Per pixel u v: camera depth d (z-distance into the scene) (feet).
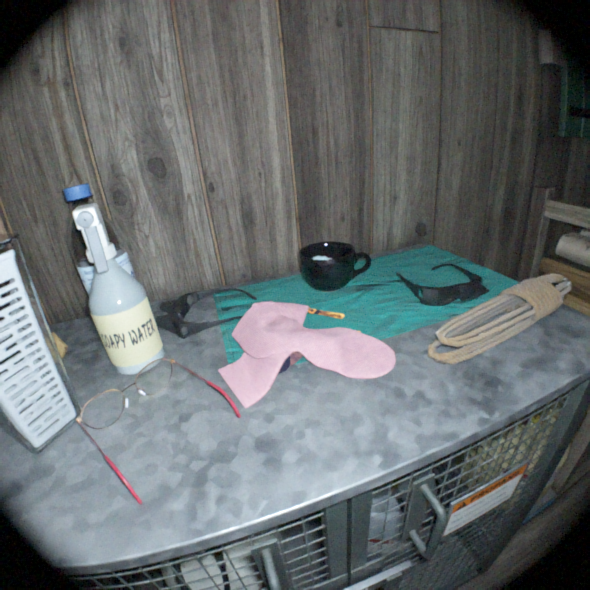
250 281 2.380
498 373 1.275
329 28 1.890
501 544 2.194
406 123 2.306
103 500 0.924
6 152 1.603
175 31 1.665
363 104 2.156
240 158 2.053
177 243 2.137
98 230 1.270
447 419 1.105
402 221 2.634
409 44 2.074
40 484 0.967
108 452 1.097
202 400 1.314
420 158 2.456
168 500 0.924
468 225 2.876
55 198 1.796
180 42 1.688
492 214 2.928
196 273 2.260
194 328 1.698
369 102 2.165
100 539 0.807
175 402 1.315
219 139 1.967
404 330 1.619
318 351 1.396
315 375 1.390
